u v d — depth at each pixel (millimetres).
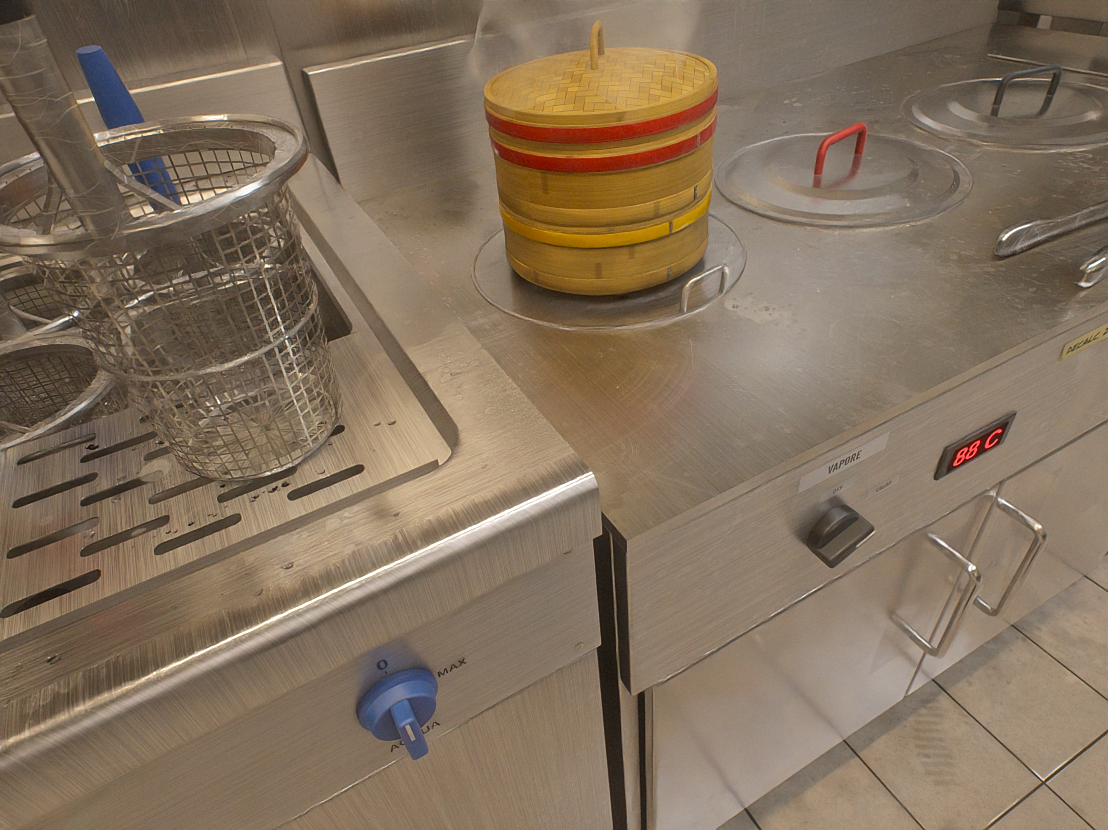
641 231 619
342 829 468
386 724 398
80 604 347
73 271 670
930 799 1044
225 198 293
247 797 398
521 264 684
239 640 322
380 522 368
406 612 360
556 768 579
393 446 418
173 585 347
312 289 386
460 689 444
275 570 349
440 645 409
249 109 786
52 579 362
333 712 394
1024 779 1055
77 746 303
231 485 404
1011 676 1176
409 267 590
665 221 623
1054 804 1027
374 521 369
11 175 346
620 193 595
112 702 305
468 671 438
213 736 358
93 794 339
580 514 387
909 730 1122
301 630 331
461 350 486
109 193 269
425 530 361
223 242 732
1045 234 681
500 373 461
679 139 584
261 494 396
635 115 556
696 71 610
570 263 644
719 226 771
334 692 385
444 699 441
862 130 835
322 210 701
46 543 476
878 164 829
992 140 882
